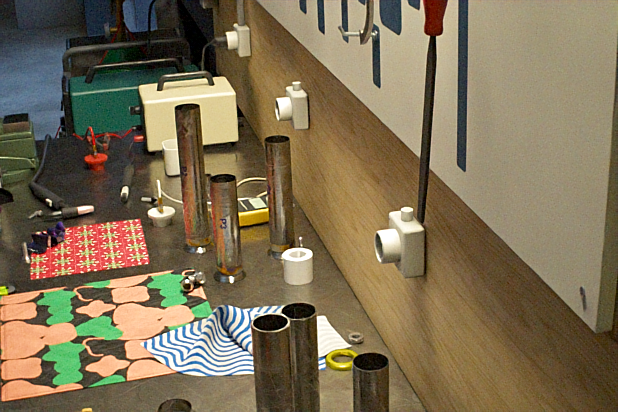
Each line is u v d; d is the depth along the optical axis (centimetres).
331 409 153.7
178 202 228.7
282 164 196.2
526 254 104.2
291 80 220.1
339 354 168.0
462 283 130.0
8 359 170.1
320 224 209.5
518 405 115.9
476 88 112.0
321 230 209.2
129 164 254.2
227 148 266.6
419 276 147.6
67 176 252.0
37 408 156.4
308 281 193.2
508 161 105.8
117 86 310.7
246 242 211.4
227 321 173.7
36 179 247.8
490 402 124.8
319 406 146.5
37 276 199.8
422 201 119.4
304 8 190.2
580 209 90.9
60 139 279.5
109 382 162.6
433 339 144.6
